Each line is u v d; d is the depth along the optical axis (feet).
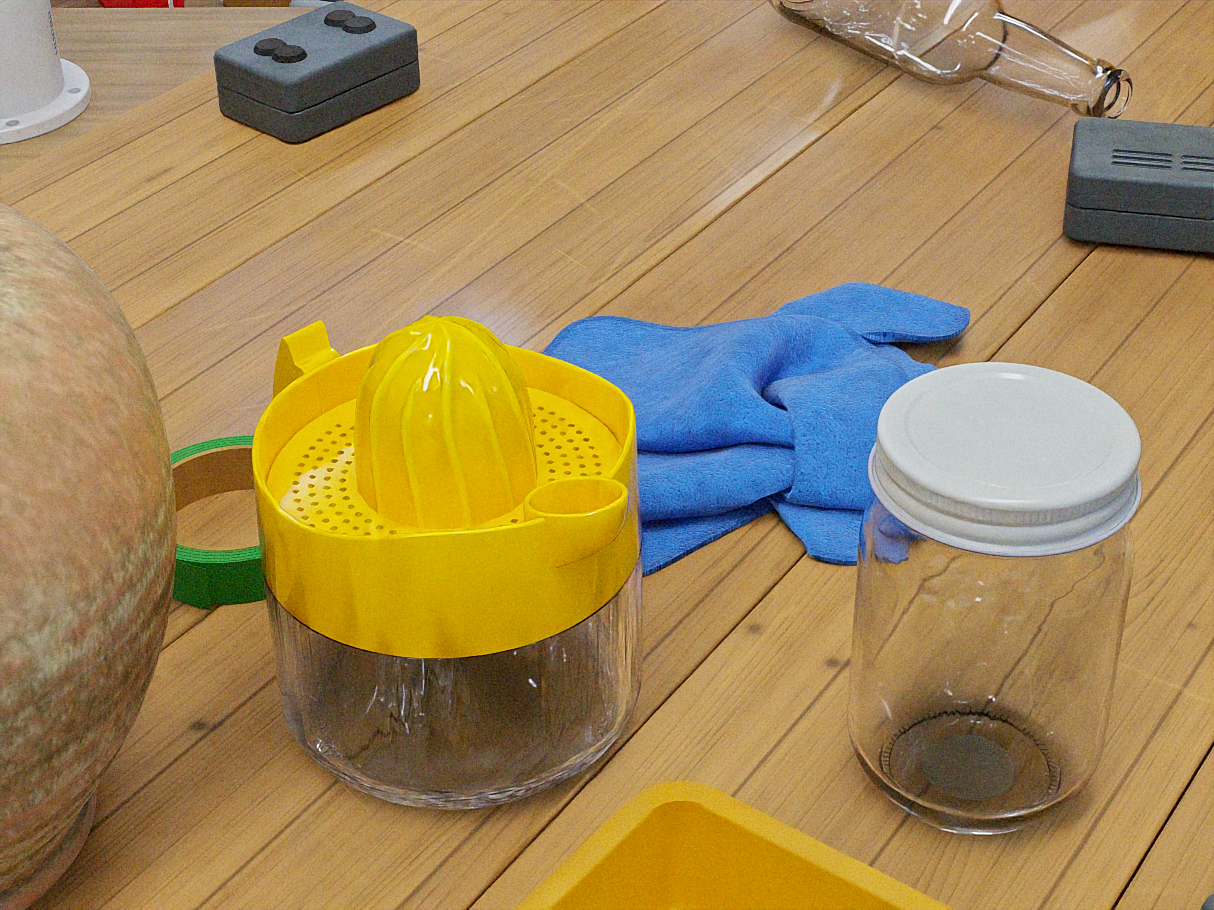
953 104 3.479
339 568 1.920
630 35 3.740
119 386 1.761
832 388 2.536
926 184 3.238
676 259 3.050
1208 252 3.013
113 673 1.795
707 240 3.097
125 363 1.788
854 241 3.088
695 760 2.160
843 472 2.472
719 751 2.171
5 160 4.141
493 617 1.933
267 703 2.244
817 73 3.591
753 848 1.875
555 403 2.174
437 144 3.381
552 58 3.660
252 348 2.857
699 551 2.459
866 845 2.055
